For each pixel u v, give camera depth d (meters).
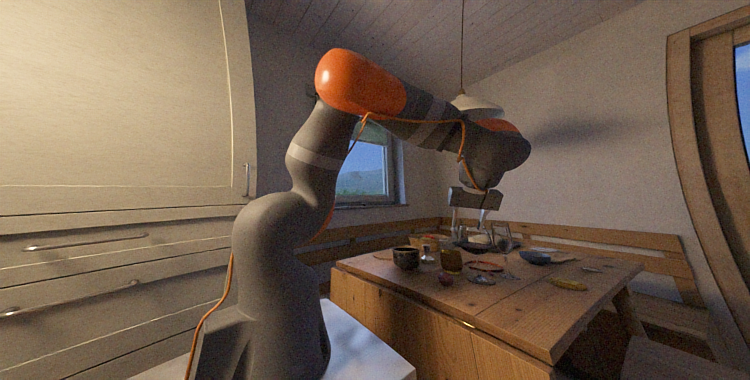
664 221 1.545
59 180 0.643
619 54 1.718
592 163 1.731
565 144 1.830
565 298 0.740
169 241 0.726
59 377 0.630
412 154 2.379
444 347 0.633
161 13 0.797
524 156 0.541
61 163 0.647
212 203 0.781
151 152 0.726
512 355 0.523
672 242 1.506
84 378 0.646
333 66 0.428
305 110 1.659
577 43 1.863
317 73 0.458
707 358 1.193
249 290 0.522
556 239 1.844
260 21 1.562
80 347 0.642
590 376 1.445
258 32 1.542
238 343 0.503
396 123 0.506
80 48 0.696
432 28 1.644
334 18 1.536
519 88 2.074
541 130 1.934
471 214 2.292
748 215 1.479
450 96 2.546
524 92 2.044
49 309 0.627
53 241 0.631
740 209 1.491
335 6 1.468
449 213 2.468
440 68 2.068
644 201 1.588
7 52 0.643
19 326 0.610
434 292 0.728
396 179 2.328
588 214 1.734
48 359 0.622
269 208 0.530
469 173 0.606
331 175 0.552
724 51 1.568
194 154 0.777
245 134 0.861
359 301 0.902
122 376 0.675
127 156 0.701
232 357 0.496
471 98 1.129
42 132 0.642
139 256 0.689
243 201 0.831
